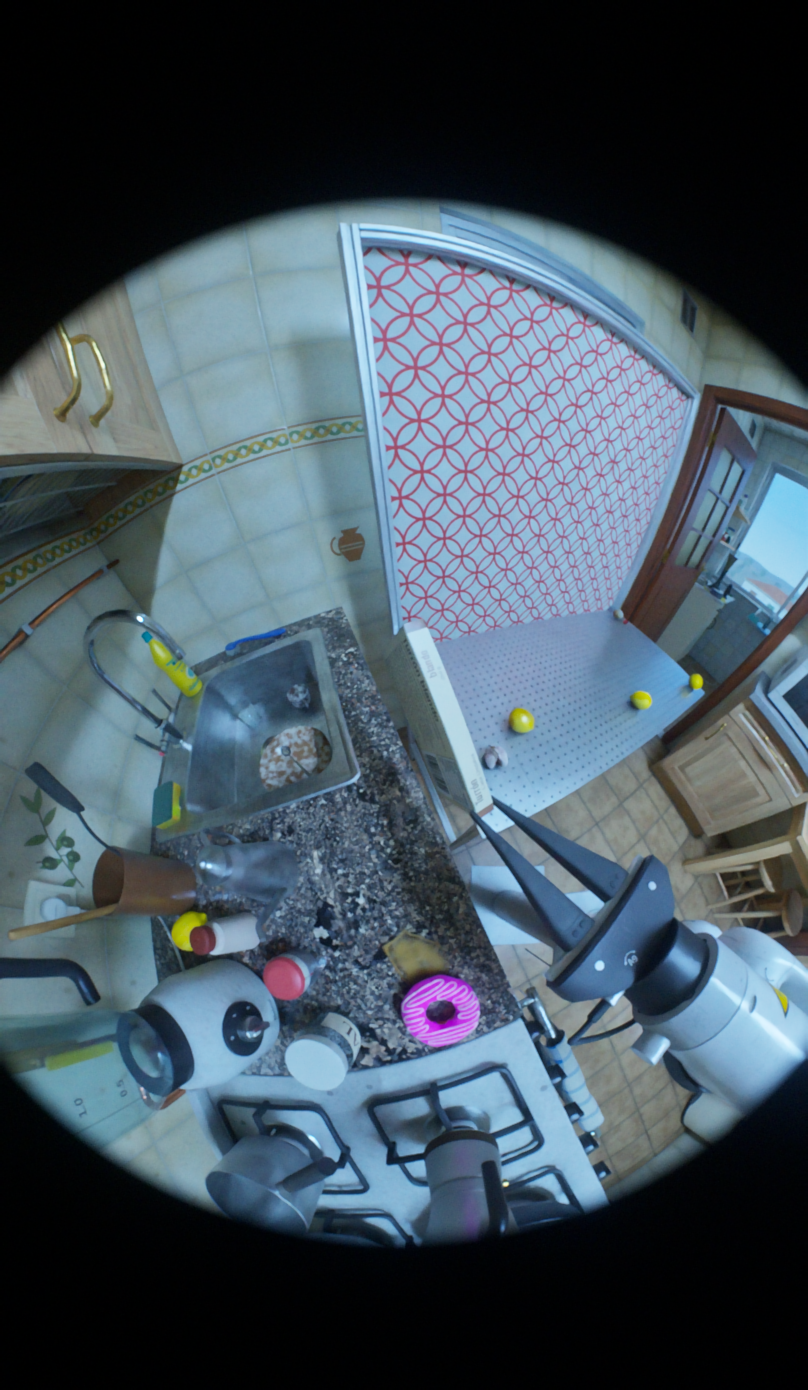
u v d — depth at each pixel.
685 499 0.543
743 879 0.487
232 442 0.290
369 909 0.293
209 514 0.398
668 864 0.823
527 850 1.049
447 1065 0.148
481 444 0.331
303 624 0.732
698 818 0.793
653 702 0.582
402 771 0.417
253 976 0.216
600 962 0.078
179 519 0.368
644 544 0.596
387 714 0.490
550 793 0.478
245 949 0.238
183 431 0.216
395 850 0.342
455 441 0.322
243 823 0.377
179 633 0.593
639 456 0.321
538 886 0.135
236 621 0.663
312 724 0.705
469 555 0.566
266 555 0.552
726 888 0.598
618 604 0.851
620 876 0.116
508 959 0.763
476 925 0.268
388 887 0.311
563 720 0.581
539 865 0.997
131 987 0.140
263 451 0.337
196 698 0.584
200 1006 0.123
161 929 0.249
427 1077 0.138
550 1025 0.216
